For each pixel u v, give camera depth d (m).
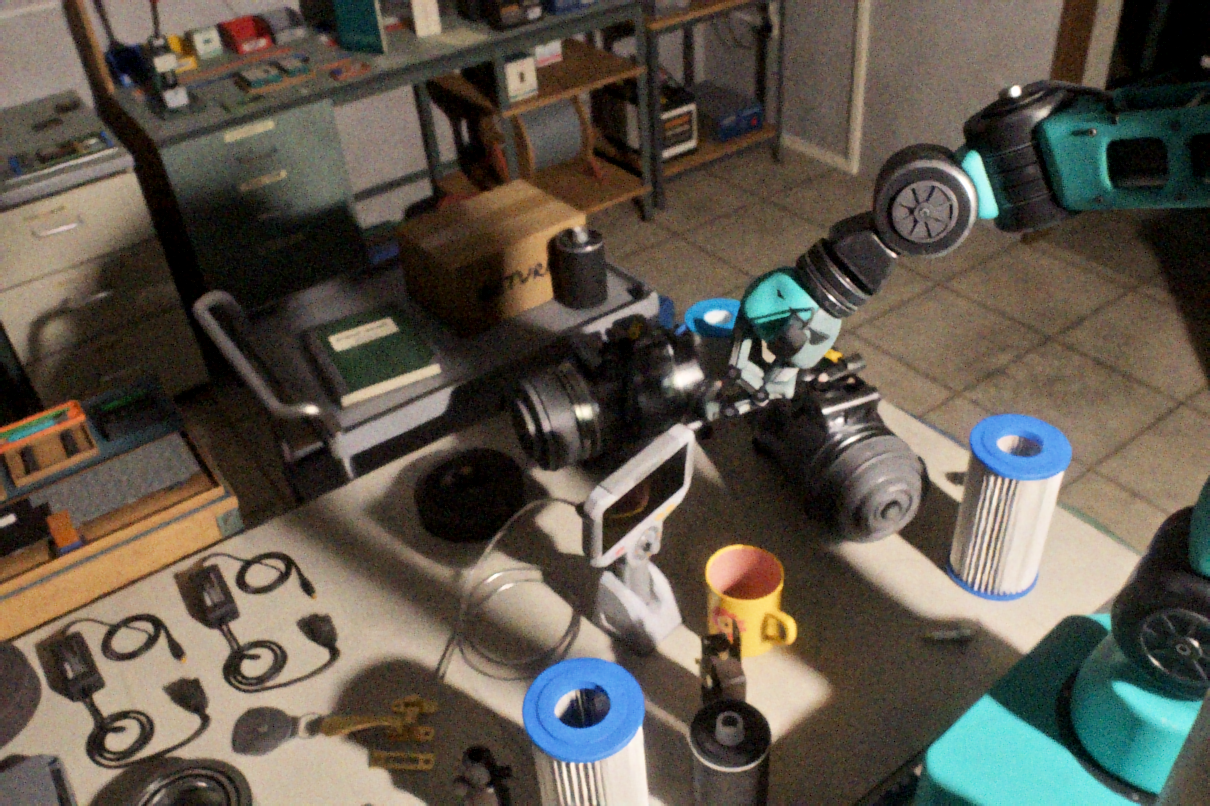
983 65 3.188
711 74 4.297
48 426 1.548
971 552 1.206
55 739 1.165
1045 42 2.980
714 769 0.946
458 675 1.197
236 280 2.837
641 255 3.460
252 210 2.769
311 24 3.208
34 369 2.638
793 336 0.718
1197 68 3.548
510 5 2.963
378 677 1.203
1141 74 4.406
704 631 1.220
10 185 2.432
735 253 3.423
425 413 1.540
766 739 0.960
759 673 1.166
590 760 0.868
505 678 1.183
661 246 3.498
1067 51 2.946
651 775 1.074
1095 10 2.933
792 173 3.870
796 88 3.916
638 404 1.378
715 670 1.043
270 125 2.688
